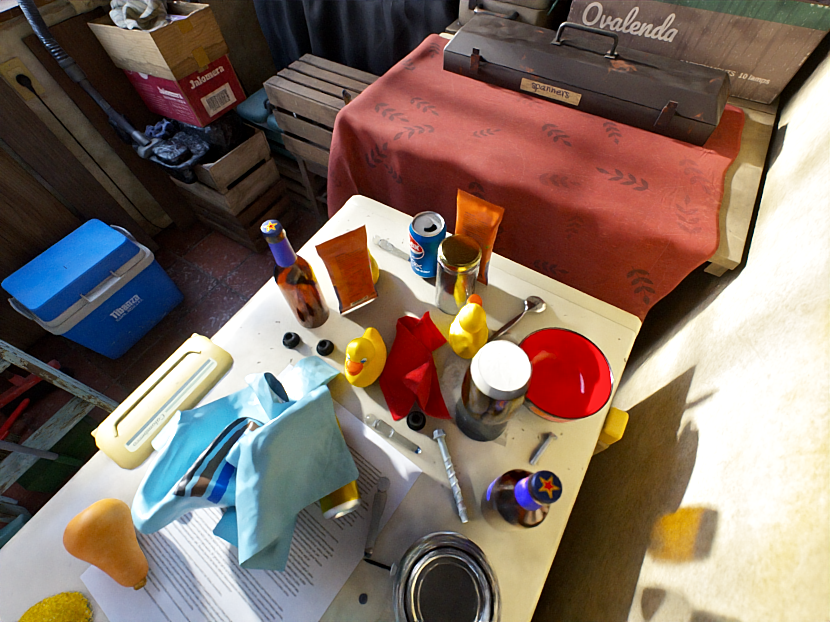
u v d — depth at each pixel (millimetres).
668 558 479
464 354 599
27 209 1493
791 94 916
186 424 528
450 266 567
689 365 702
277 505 438
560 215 798
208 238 2007
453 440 570
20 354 1211
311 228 2026
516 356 429
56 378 1262
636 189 778
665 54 948
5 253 1491
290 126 1510
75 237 1461
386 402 603
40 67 1378
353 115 934
